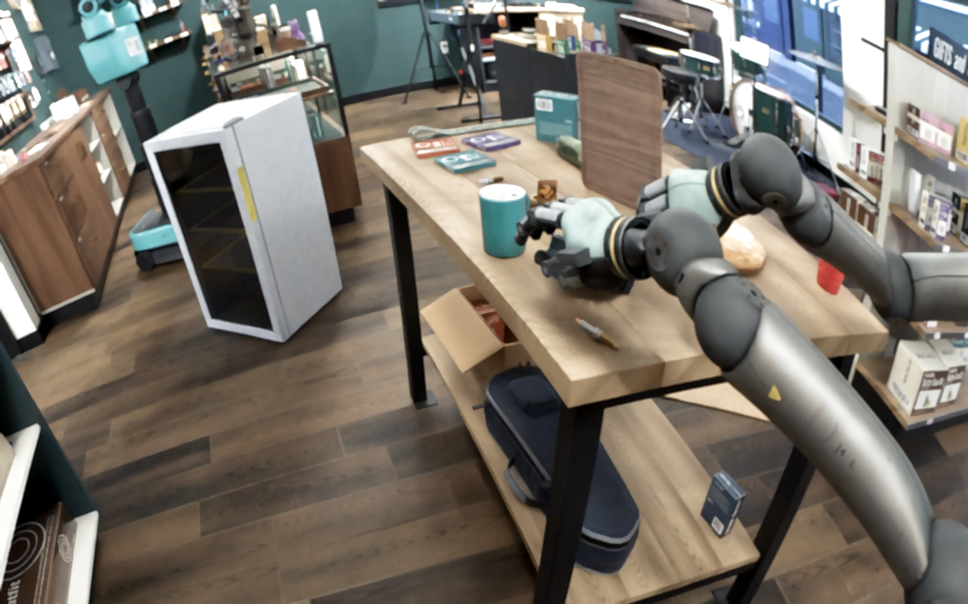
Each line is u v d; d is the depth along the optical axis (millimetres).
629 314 661
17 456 1543
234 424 2100
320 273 2289
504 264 804
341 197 2755
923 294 291
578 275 498
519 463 1267
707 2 2409
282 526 1745
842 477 276
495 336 1368
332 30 4144
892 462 233
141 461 2146
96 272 3125
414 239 2583
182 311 2785
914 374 941
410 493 1669
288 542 1703
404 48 4258
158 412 2302
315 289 2307
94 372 2695
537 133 1102
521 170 1017
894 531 240
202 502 1912
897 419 1082
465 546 1509
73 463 2290
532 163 1031
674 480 1166
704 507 1071
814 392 275
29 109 3352
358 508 1696
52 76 4011
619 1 3437
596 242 445
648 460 1221
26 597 1589
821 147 2135
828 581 1065
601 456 1129
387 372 2019
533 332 690
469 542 1512
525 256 804
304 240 2142
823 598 1052
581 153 862
